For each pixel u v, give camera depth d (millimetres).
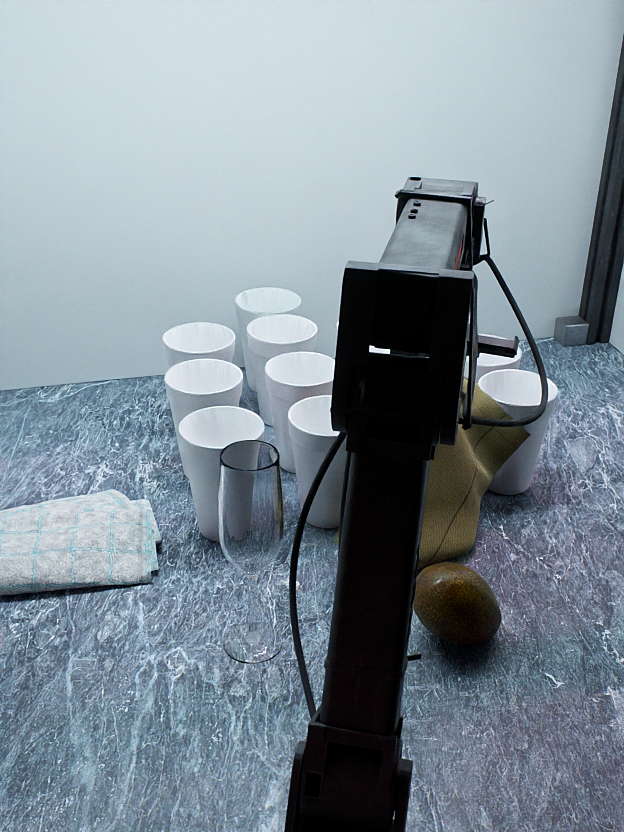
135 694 917
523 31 1361
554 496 1213
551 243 1531
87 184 1315
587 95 1429
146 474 1240
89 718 891
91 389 1433
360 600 672
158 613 1015
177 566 1082
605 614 1025
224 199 1371
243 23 1267
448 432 669
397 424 671
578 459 1288
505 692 927
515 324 1586
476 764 853
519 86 1397
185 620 1006
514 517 1173
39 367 1422
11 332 1387
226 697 916
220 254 1408
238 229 1397
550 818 806
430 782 836
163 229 1370
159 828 792
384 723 668
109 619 1006
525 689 931
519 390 1217
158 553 1101
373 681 669
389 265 672
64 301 1385
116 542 1069
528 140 1440
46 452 1282
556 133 1445
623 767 853
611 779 841
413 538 669
